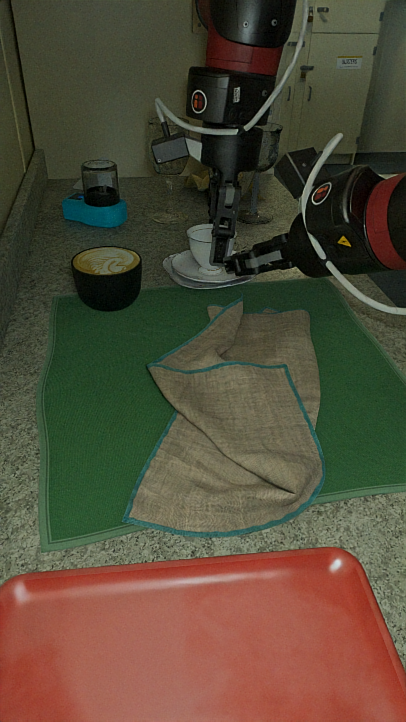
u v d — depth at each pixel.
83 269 0.597
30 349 0.563
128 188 1.028
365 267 0.476
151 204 0.954
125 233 0.838
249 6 0.512
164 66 0.986
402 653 0.312
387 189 0.430
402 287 2.654
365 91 4.185
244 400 0.493
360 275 0.733
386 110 4.740
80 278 0.596
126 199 0.974
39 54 0.942
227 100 0.545
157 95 1.014
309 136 4.326
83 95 0.993
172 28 0.952
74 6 0.908
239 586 0.269
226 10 0.521
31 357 0.551
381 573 0.355
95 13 0.919
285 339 0.558
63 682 0.230
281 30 0.534
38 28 0.918
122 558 0.359
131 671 0.234
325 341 0.588
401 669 0.231
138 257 0.628
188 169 1.110
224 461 0.432
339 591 0.268
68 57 0.952
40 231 0.836
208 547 0.368
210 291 0.679
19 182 0.850
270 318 0.614
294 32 3.866
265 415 0.477
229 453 0.430
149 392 0.506
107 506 0.393
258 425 0.466
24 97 0.975
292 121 4.230
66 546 0.364
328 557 0.278
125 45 0.956
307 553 0.278
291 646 0.245
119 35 0.945
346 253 0.473
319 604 0.262
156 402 0.494
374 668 0.237
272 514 0.390
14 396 0.498
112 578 0.266
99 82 0.984
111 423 0.468
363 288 0.700
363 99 4.219
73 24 0.923
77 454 0.436
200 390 0.504
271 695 0.228
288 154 0.509
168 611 0.257
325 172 0.523
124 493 0.404
